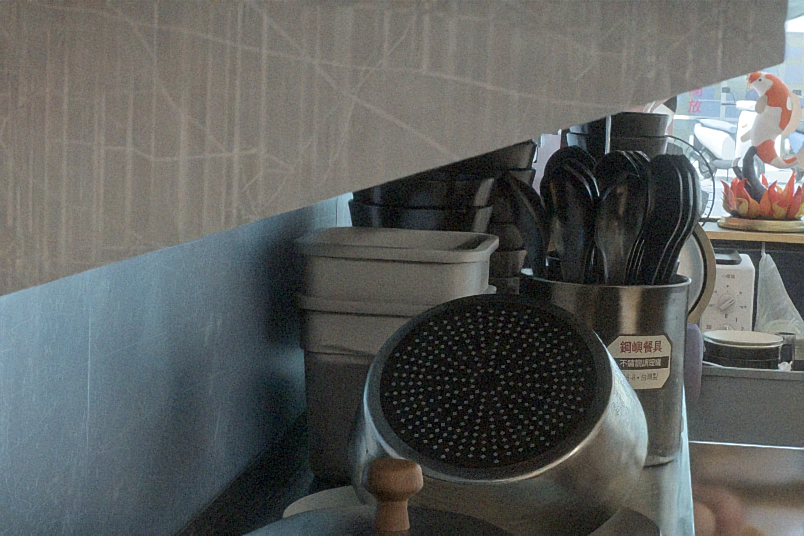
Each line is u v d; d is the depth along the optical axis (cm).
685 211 152.1
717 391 288.1
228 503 123.9
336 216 162.2
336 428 135.5
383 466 87.1
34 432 84.5
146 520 104.8
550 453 111.6
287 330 142.9
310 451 137.2
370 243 147.0
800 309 507.8
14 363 81.4
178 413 110.7
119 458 98.7
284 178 29.0
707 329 461.2
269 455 136.7
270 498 131.4
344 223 166.4
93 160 29.3
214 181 29.1
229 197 29.1
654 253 151.5
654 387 145.8
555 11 28.2
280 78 28.8
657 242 151.8
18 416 82.2
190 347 112.8
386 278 133.3
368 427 115.3
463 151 28.6
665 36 28.1
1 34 29.3
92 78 29.2
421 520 89.9
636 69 28.2
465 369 116.8
